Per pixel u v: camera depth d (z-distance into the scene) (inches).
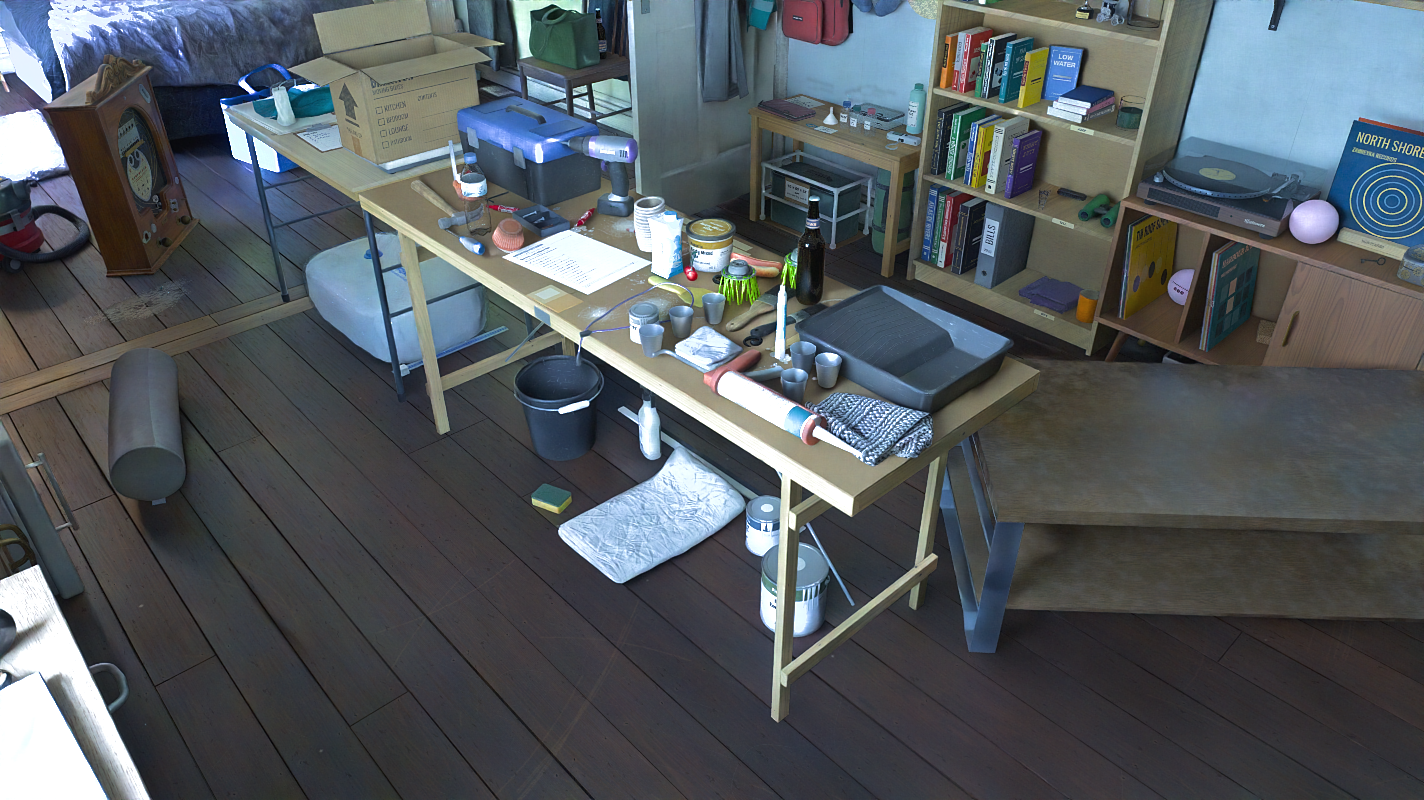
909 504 106.18
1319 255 102.64
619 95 207.57
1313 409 90.71
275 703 83.77
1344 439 86.72
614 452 114.09
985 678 86.14
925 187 143.48
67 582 90.98
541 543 100.96
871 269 154.31
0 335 137.08
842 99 162.77
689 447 114.58
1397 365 99.80
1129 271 120.09
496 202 102.37
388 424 118.78
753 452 68.20
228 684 85.48
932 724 82.06
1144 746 80.13
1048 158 137.30
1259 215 104.96
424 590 95.23
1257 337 118.13
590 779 77.65
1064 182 136.87
